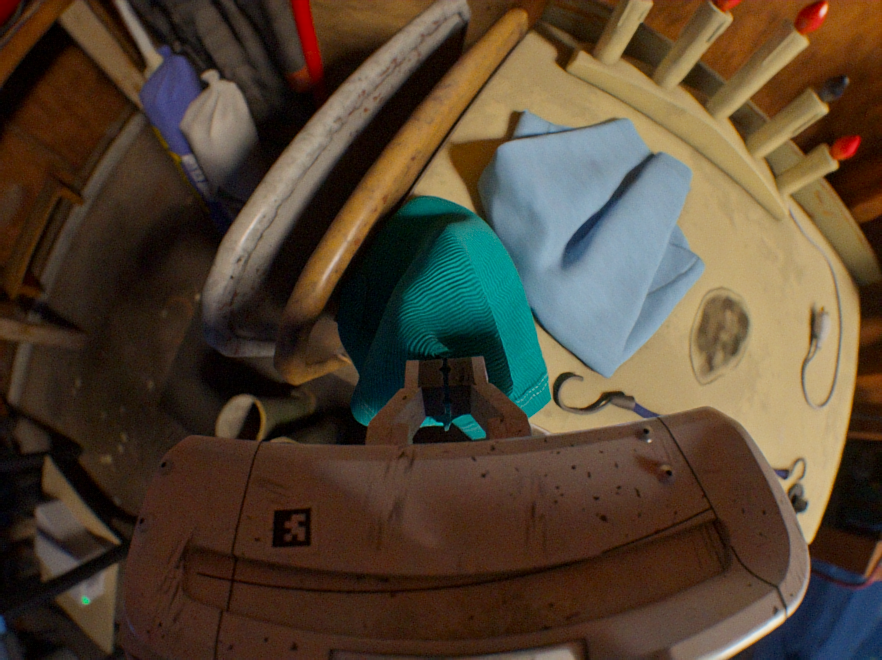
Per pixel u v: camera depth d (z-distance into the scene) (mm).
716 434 79
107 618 552
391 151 196
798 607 853
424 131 202
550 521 69
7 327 542
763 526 50
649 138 284
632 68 262
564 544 64
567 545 64
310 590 59
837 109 192
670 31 288
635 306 238
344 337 242
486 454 87
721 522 59
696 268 244
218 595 54
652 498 69
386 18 392
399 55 220
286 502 76
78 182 973
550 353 242
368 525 71
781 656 770
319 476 83
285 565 62
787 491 229
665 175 255
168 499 71
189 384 967
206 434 944
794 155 243
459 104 244
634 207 236
